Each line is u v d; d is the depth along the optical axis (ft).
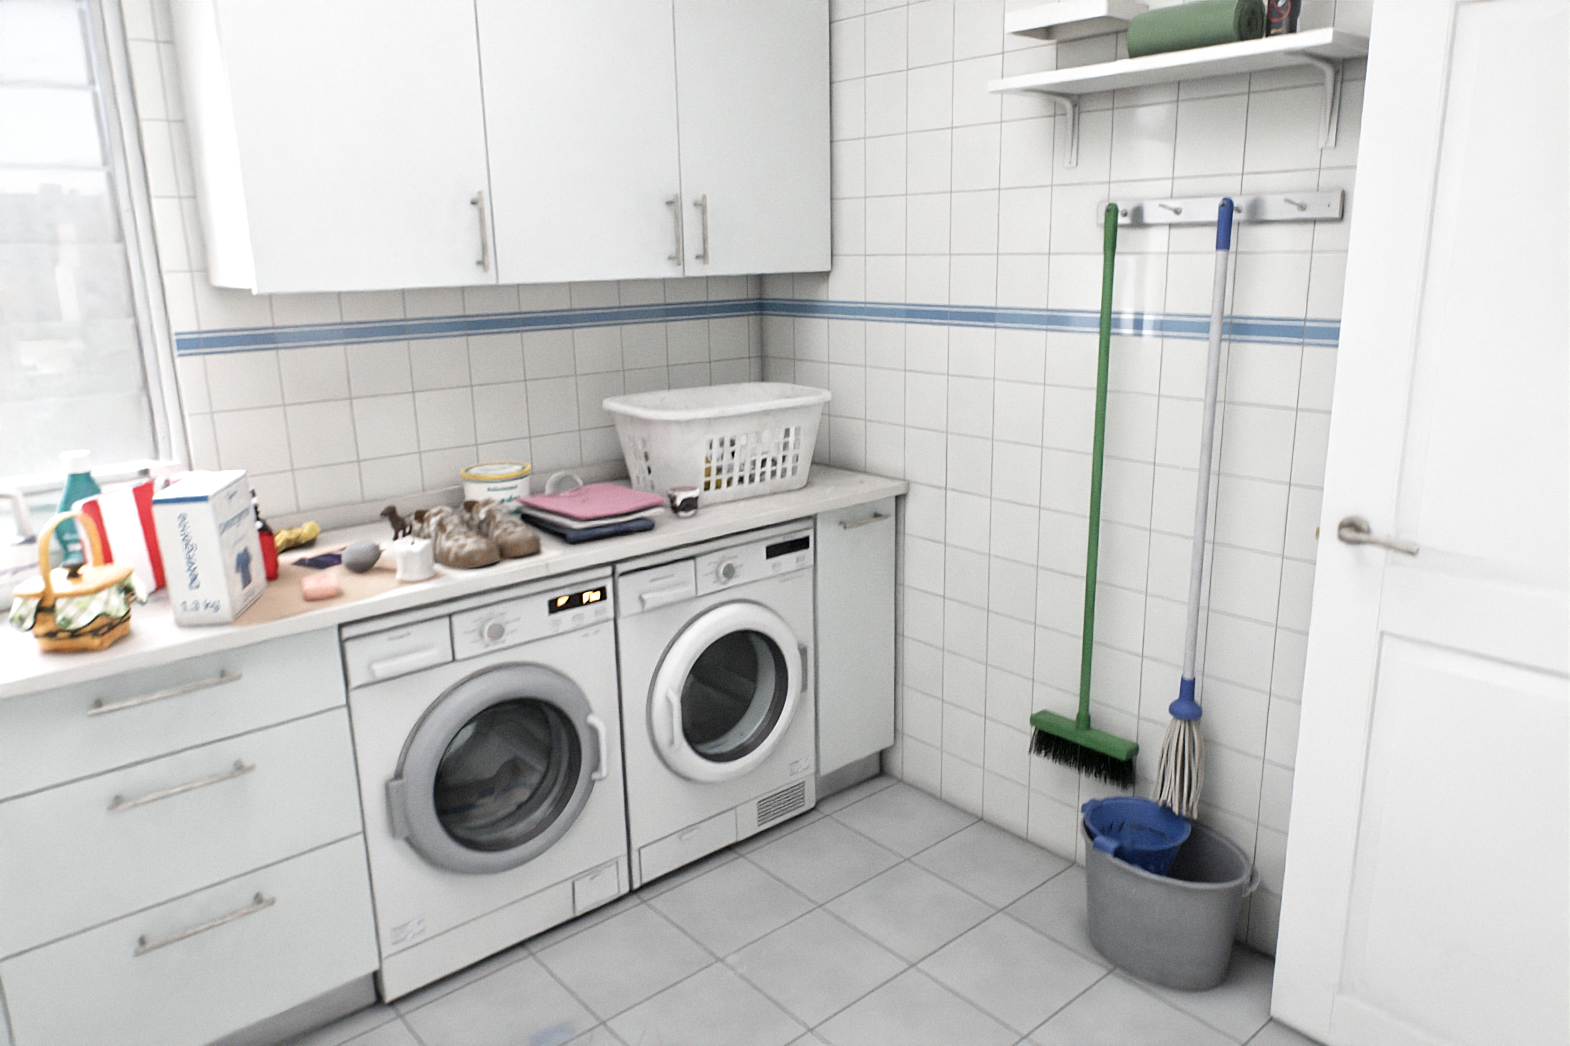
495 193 7.774
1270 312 7.056
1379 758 6.399
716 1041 7.122
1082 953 7.930
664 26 8.430
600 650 8.089
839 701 9.845
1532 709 5.736
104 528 6.602
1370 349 6.030
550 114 7.943
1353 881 6.654
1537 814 5.804
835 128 9.699
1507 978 6.060
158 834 6.266
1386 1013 6.641
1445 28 5.498
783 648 9.127
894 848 9.349
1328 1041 6.936
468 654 7.360
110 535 6.641
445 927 7.634
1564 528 5.486
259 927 6.741
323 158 6.987
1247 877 7.304
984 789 9.718
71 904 6.033
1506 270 5.483
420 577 7.070
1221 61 6.468
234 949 6.664
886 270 9.531
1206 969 7.450
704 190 8.930
